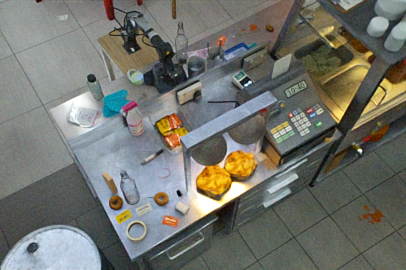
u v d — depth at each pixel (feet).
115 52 8.740
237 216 8.276
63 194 9.996
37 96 11.341
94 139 7.391
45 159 10.443
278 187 8.055
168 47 7.124
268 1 12.997
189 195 6.960
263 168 7.208
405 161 10.380
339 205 9.841
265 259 9.246
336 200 9.899
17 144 10.646
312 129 7.068
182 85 7.577
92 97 7.930
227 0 13.034
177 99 7.777
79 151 7.381
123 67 8.553
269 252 9.319
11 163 10.395
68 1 13.005
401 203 9.869
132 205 6.896
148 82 8.048
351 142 8.234
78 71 11.746
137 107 7.350
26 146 10.618
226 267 9.168
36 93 11.394
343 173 10.228
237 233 9.521
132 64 8.590
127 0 13.042
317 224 9.622
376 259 9.263
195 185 7.060
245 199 7.642
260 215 9.721
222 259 9.248
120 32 8.377
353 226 9.604
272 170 7.189
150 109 7.610
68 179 10.179
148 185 7.064
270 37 8.623
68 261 6.911
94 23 12.592
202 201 6.923
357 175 10.203
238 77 7.974
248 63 8.000
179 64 7.549
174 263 8.283
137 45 8.723
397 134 10.055
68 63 11.878
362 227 9.595
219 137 5.931
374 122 7.964
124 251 9.340
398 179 10.154
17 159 10.446
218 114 7.740
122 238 6.636
